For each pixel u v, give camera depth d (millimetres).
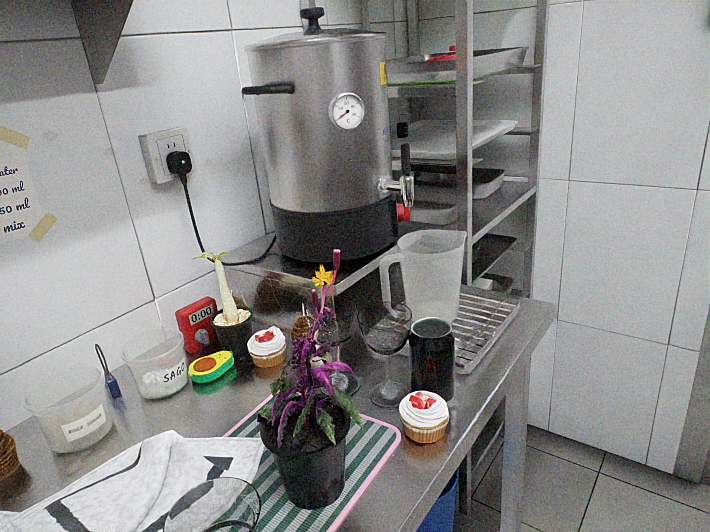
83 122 791
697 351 1389
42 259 776
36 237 762
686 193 1263
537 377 1720
